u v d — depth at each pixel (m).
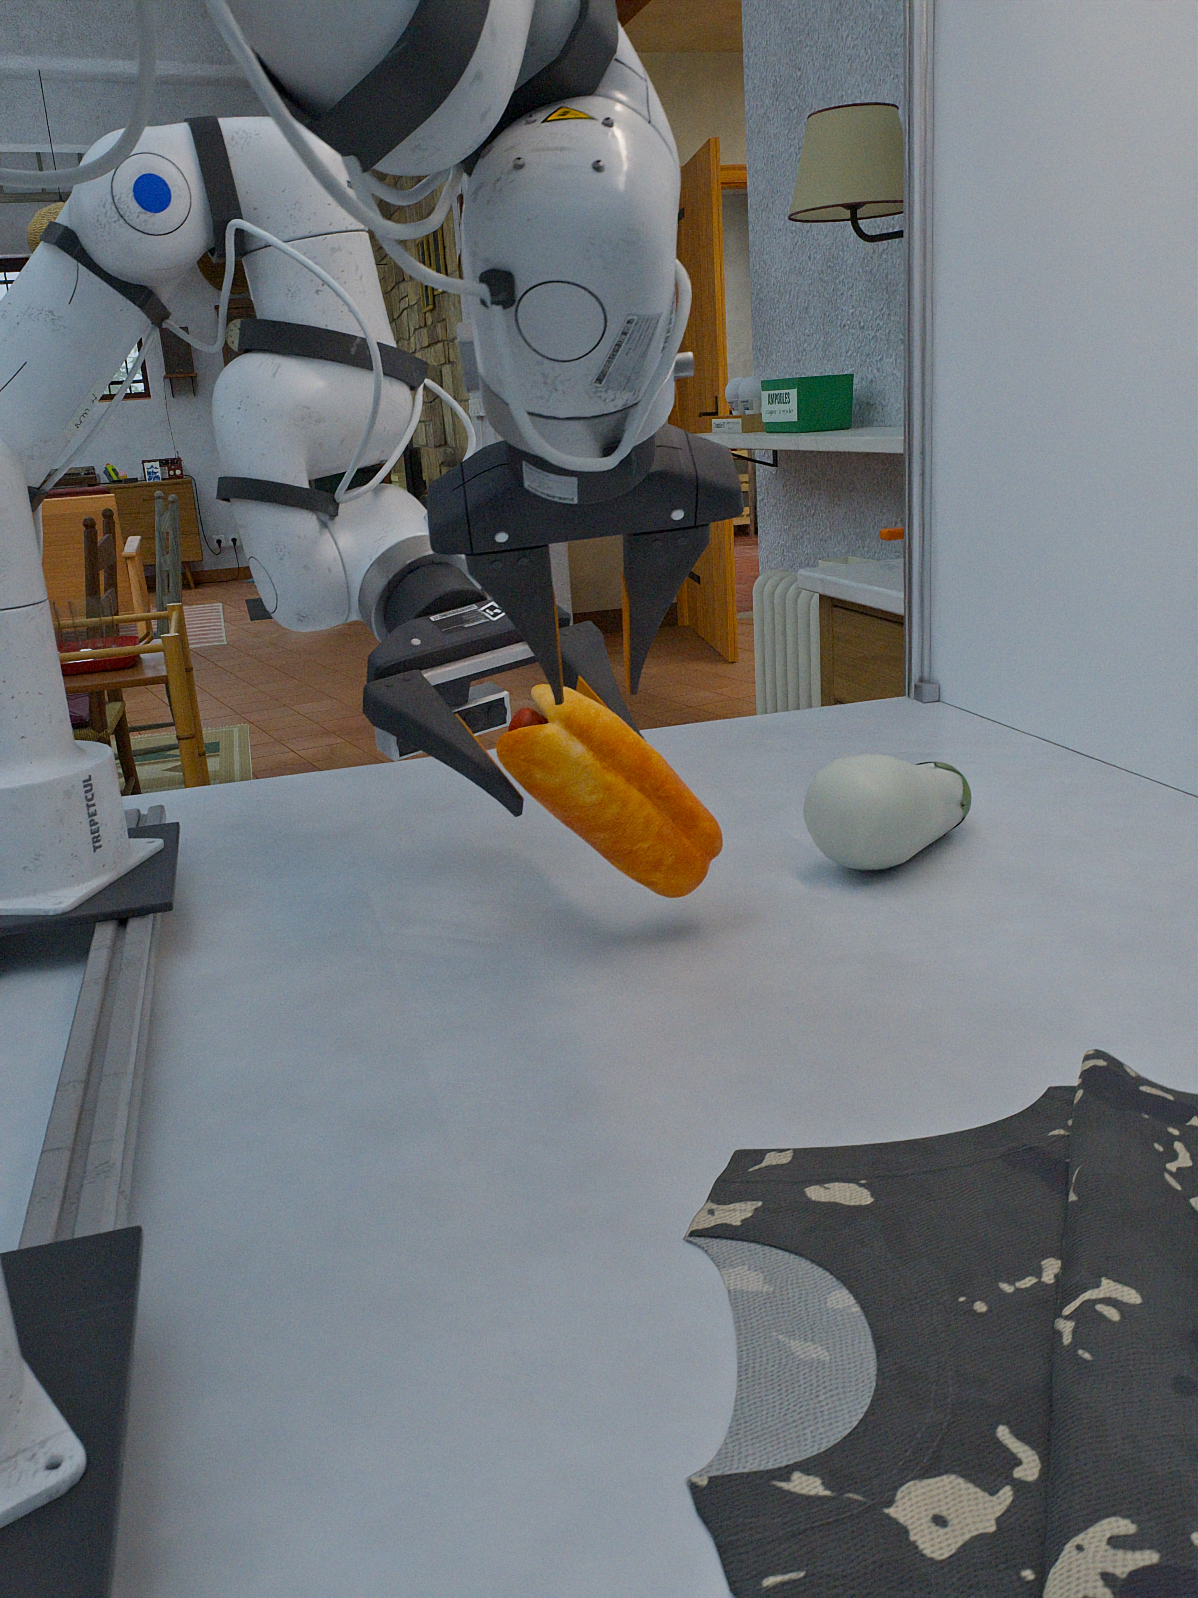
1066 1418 0.387
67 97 8.187
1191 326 0.919
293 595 0.841
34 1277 0.447
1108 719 1.069
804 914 0.811
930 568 1.308
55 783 0.798
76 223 0.796
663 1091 0.614
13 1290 0.441
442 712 0.770
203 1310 0.483
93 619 2.413
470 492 0.566
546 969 0.757
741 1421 0.412
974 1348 0.435
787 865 0.897
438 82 0.399
